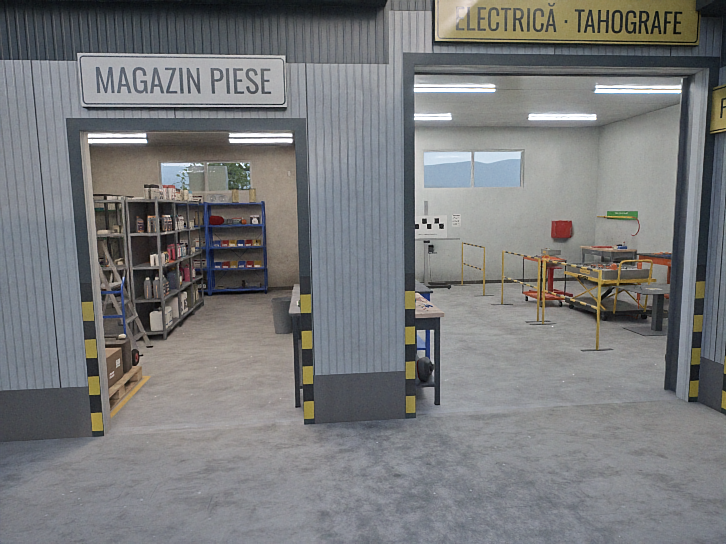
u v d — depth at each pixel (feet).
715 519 9.473
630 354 20.059
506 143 38.374
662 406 14.829
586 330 24.057
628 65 13.718
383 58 13.056
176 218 26.577
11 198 12.565
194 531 9.383
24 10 12.091
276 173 36.929
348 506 10.091
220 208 36.823
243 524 9.568
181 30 12.492
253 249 37.409
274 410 15.027
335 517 9.737
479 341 22.405
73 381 13.244
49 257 12.820
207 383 17.505
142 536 9.263
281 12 12.676
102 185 35.822
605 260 38.673
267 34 12.704
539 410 14.691
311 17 12.761
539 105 30.361
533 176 38.888
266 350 21.542
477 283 39.425
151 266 23.233
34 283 12.857
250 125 12.915
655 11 13.435
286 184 37.094
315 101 13.022
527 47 13.404
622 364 18.814
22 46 12.178
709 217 14.478
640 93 27.575
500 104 29.871
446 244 38.832
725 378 14.107
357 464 11.752
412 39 13.083
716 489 10.469
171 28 12.464
